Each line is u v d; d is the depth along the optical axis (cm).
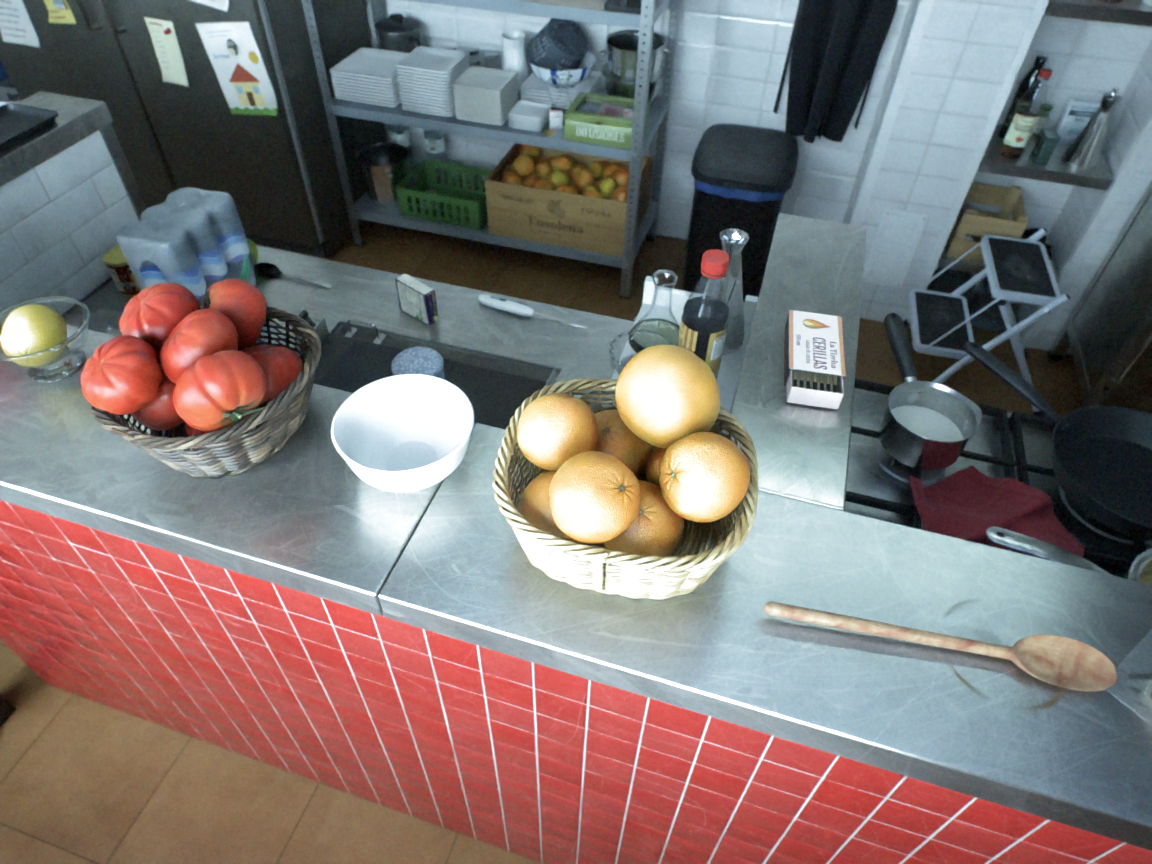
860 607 70.2
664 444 70.6
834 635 68.1
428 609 69.5
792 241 114.1
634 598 70.2
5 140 130.9
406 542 74.9
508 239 295.8
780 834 107.9
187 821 163.4
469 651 97.9
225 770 170.9
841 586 71.7
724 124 282.3
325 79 271.9
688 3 264.3
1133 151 225.8
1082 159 234.9
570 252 291.1
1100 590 71.8
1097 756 60.9
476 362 144.0
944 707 63.6
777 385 91.5
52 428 85.0
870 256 271.7
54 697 182.3
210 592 111.1
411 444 83.0
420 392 83.0
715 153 270.0
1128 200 235.5
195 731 170.8
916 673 65.7
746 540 75.3
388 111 275.2
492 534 75.5
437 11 293.3
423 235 328.4
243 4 238.8
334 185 303.0
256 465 81.4
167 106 275.5
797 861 113.2
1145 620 69.6
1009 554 74.5
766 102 279.0
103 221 152.8
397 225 307.9
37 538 117.5
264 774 170.4
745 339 122.6
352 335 146.3
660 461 69.2
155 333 76.8
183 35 253.1
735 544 64.7
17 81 289.2
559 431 69.0
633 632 68.1
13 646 168.5
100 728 177.2
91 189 148.5
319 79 272.6
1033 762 60.5
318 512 77.2
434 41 301.7
